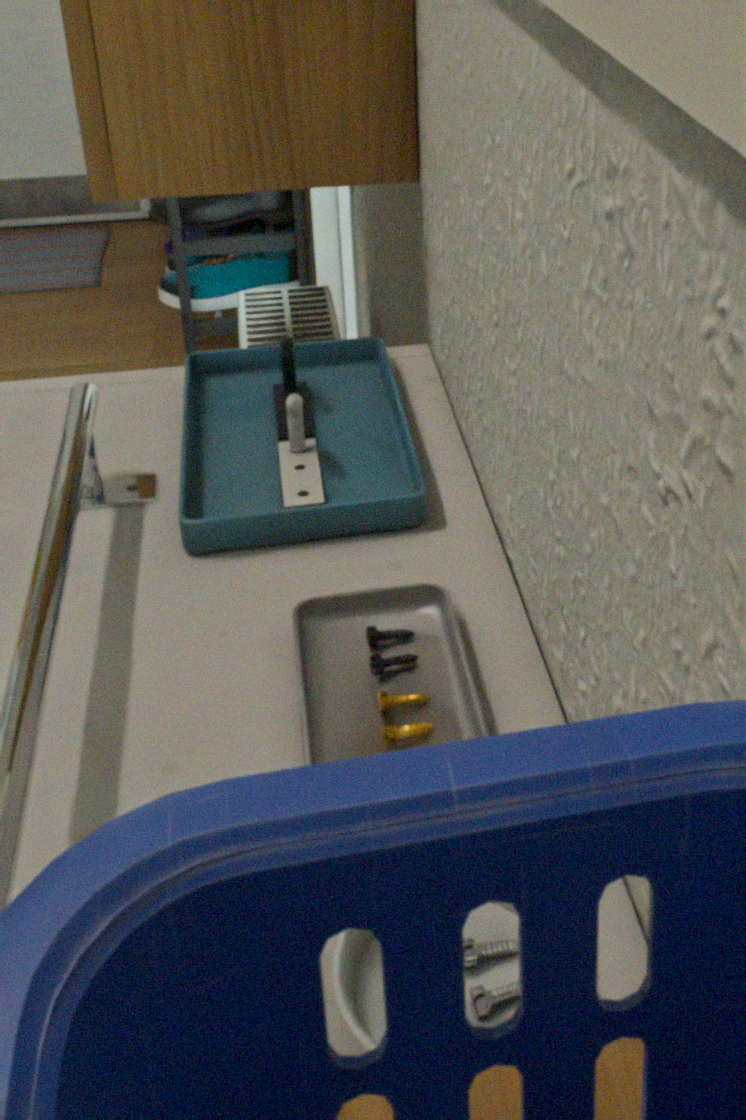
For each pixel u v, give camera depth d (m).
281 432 0.720
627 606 0.414
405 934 0.158
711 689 0.337
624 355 0.390
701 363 0.321
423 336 0.885
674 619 0.364
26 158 3.330
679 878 0.166
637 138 0.356
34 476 0.686
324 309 1.230
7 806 0.401
